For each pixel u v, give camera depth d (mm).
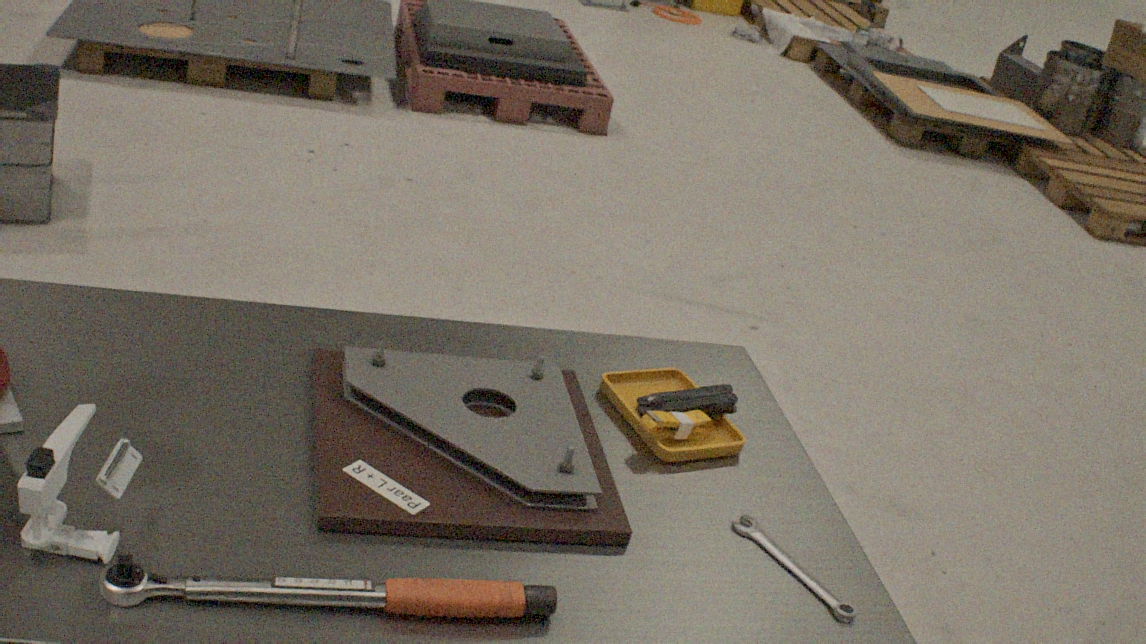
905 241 4752
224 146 4187
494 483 1215
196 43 4600
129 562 979
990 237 5020
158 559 1041
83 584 991
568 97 4972
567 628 1081
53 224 3434
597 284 3831
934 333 4042
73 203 3576
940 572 2841
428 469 1218
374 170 4266
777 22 7138
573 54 5253
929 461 3291
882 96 6097
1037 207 5542
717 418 1437
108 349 1312
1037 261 4891
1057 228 5335
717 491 1323
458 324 1530
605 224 4264
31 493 973
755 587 1188
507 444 1246
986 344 4054
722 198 4732
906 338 3960
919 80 6584
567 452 1216
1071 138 6277
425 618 1054
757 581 1197
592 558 1177
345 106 4777
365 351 1346
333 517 1123
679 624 1117
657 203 4542
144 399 1246
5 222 3370
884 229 4819
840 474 3141
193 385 1289
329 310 1493
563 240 4072
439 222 3994
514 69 4985
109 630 953
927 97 6011
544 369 1394
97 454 1149
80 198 3615
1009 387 3800
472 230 3992
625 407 1406
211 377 1310
